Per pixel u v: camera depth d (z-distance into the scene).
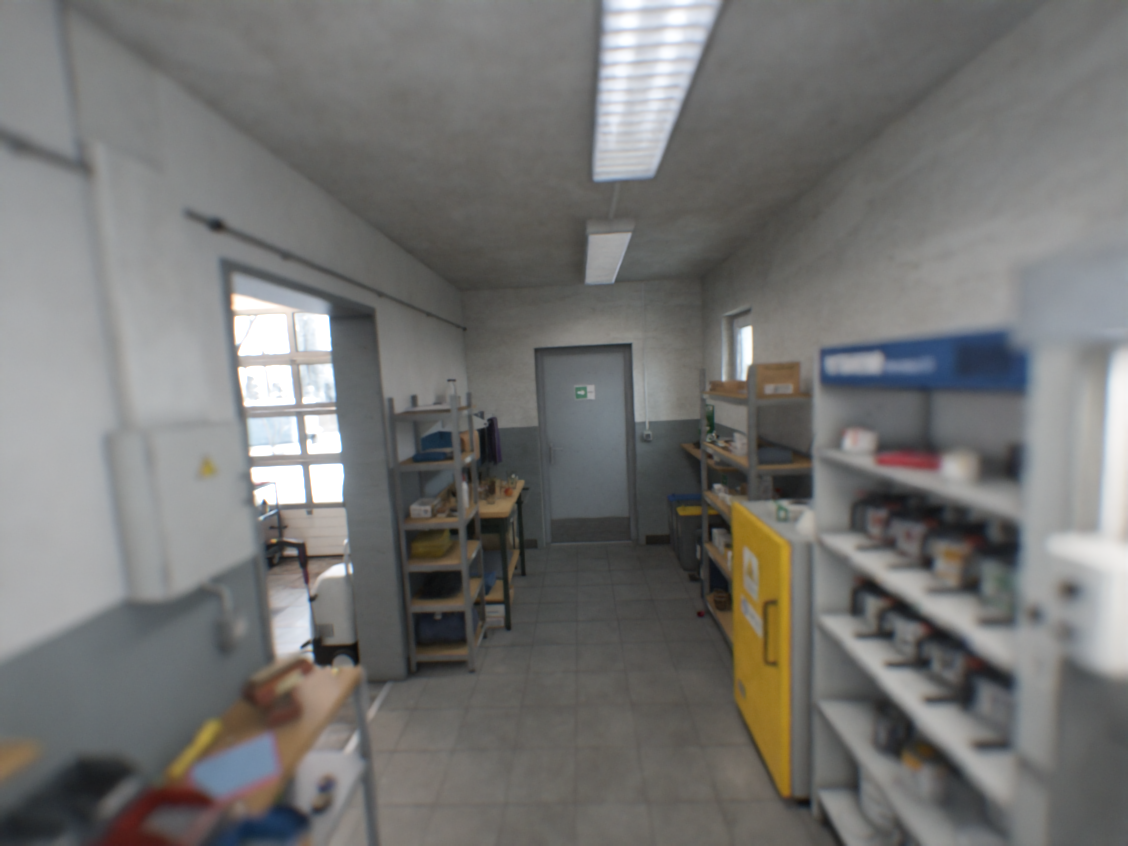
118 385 1.171
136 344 1.182
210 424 1.326
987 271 1.454
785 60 1.432
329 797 1.494
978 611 1.170
